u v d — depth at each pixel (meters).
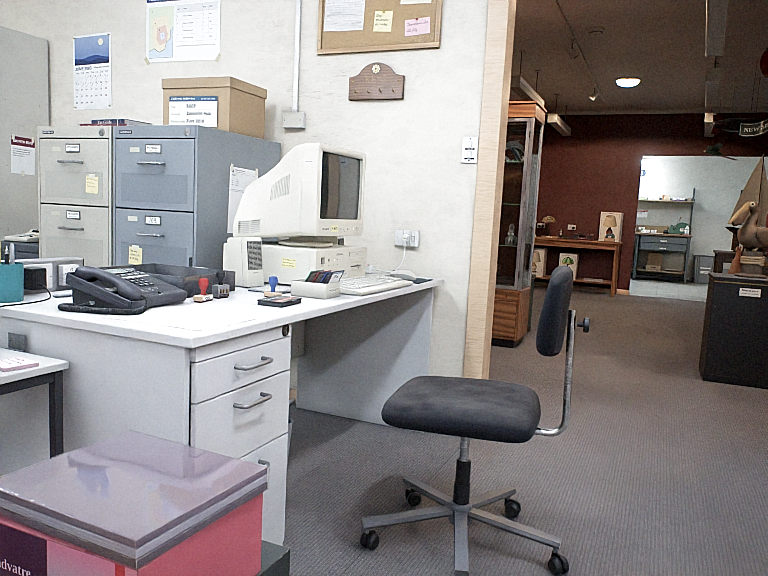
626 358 4.773
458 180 2.812
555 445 2.841
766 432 3.183
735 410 3.544
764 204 6.743
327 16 2.987
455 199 2.826
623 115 8.950
